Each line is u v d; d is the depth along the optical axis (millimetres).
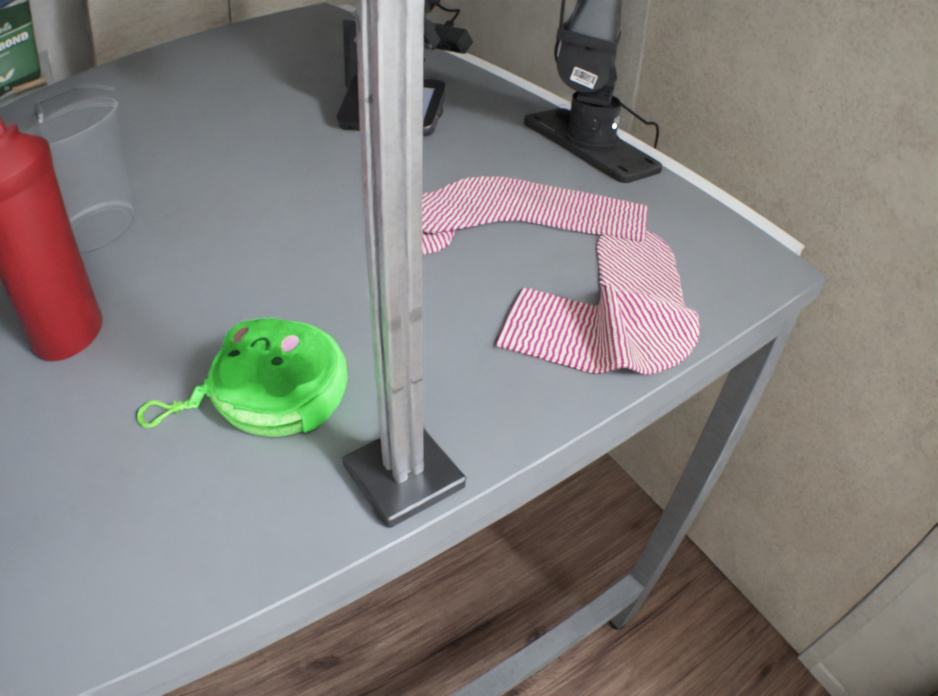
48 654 324
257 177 716
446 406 486
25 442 440
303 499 425
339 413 477
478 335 539
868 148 713
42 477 419
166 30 1392
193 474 433
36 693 303
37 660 319
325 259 605
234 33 1158
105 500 412
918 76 589
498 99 885
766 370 713
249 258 606
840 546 1008
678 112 986
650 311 546
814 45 709
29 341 493
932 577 825
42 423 455
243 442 455
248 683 1147
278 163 739
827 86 725
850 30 646
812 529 1061
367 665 1196
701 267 620
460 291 577
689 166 1020
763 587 1232
